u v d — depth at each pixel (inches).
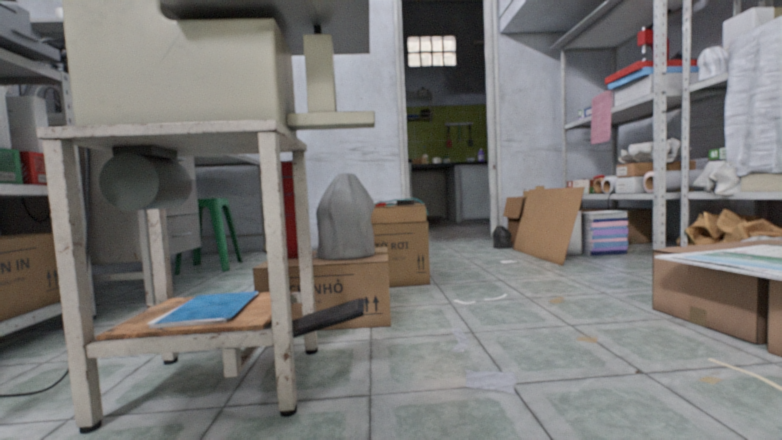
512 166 124.34
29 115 48.32
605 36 106.26
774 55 58.21
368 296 45.46
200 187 118.36
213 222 88.64
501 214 124.78
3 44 42.88
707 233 76.35
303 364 36.55
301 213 37.64
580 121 106.08
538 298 54.84
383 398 29.72
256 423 27.17
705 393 28.29
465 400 28.88
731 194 66.57
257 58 28.25
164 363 37.83
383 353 38.23
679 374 31.26
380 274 45.31
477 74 215.04
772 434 23.42
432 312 50.69
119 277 56.38
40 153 48.10
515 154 124.12
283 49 31.36
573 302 52.15
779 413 25.47
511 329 43.15
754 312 36.04
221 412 28.82
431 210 218.70
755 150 61.97
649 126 110.28
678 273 43.69
